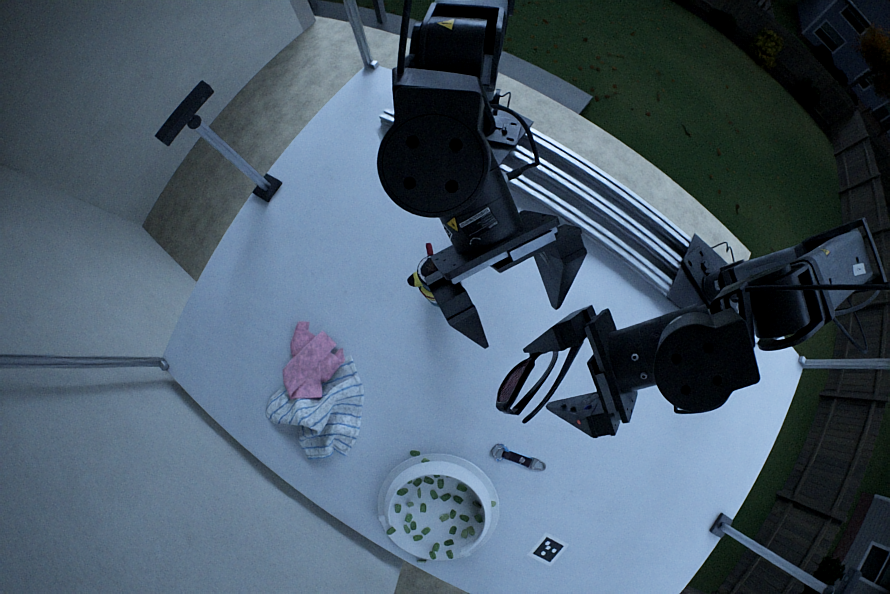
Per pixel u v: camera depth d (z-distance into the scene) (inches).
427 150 6.15
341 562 23.63
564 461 26.41
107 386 19.07
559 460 26.41
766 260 15.96
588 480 26.36
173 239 62.24
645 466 26.43
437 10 7.47
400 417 26.42
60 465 10.05
